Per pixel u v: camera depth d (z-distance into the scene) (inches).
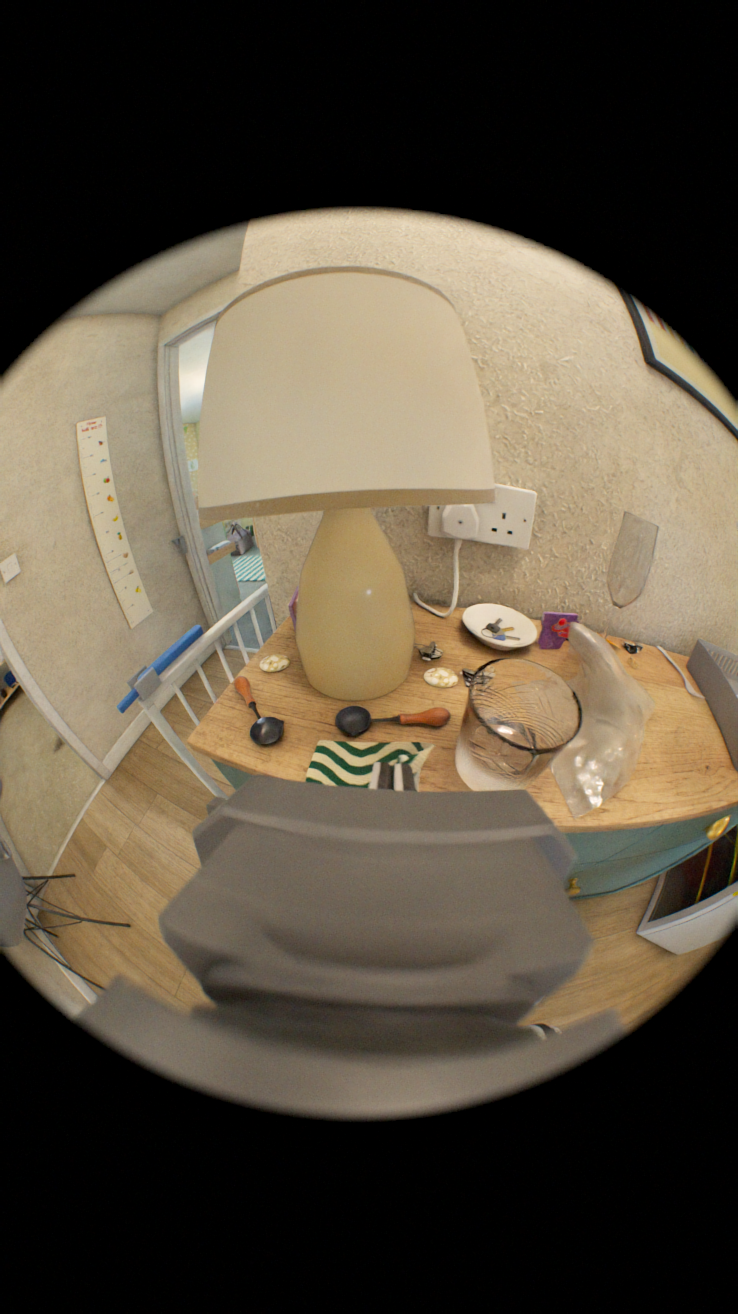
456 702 11.46
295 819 2.58
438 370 3.66
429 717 10.26
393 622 10.21
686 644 12.53
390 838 2.41
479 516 13.11
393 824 2.57
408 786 4.39
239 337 2.90
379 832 2.45
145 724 50.36
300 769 9.43
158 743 47.75
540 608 16.38
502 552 15.08
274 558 19.78
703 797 5.03
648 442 6.58
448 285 4.33
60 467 19.48
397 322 2.76
